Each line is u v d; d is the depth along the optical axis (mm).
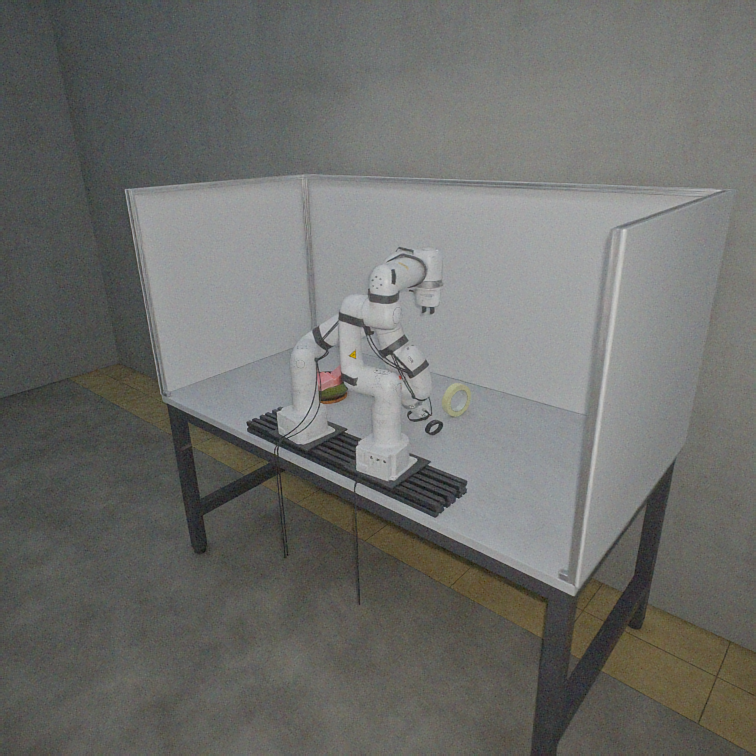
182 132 3261
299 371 1762
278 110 2725
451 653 2032
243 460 3267
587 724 1779
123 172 3806
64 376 4427
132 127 3578
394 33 2208
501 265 2082
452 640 2083
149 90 3347
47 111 3936
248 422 1960
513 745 1723
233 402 2205
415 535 2628
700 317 1595
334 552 2535
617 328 1074
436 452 1830
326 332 1850
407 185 2238
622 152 1812
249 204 2390
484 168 2131
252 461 3255
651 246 1116
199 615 2217
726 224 1575
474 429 1966
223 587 2352
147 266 2119
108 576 2425
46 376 4329
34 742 1762
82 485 3068
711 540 1992
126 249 4090
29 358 4212
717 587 2027
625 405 1232
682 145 1701
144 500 2929
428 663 1995
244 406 2171
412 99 2242
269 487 3010
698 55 1612
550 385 2100
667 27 1640
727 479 1898
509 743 1729
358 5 2274
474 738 1746
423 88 2197
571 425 1978
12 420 3800
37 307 4173
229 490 2586
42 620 2210
